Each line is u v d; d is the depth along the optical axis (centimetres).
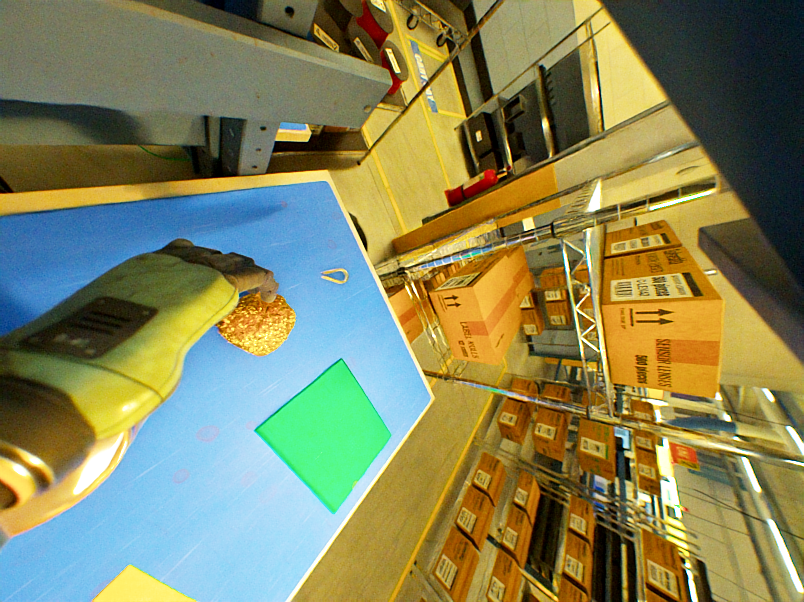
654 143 74.8
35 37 13.1
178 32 15.6
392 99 113.0
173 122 30.5
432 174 230.0
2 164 68.6
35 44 13.3
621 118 212.1
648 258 45.9
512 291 73.5
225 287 17.1
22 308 23.5
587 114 224.6
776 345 219.4
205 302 15.7
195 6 15.6
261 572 36.4
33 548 23.1
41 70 14.5
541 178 98.7
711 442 34.7
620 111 210.5
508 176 295.3
